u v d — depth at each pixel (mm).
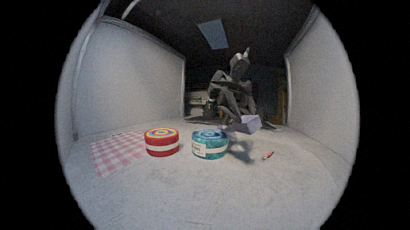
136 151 252
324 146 201
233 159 265
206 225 78
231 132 565
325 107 224
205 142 254
